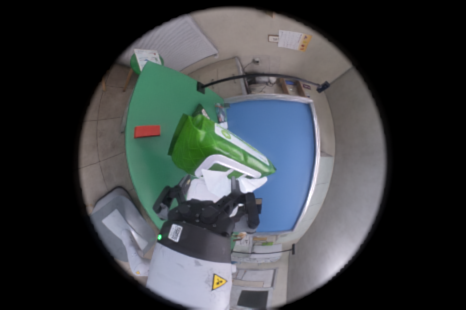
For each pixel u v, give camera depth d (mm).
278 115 580
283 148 630
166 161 220
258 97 549
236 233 835
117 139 243
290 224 758
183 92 247
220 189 169
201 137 128
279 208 750
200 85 319
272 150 658
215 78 738
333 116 715
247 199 120
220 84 750
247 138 689
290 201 704
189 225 56
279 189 710
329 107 723
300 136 566
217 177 171
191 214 90
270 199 754
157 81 116
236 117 670
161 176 199
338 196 650
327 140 954
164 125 204
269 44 224
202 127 126
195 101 326
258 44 265
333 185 913
